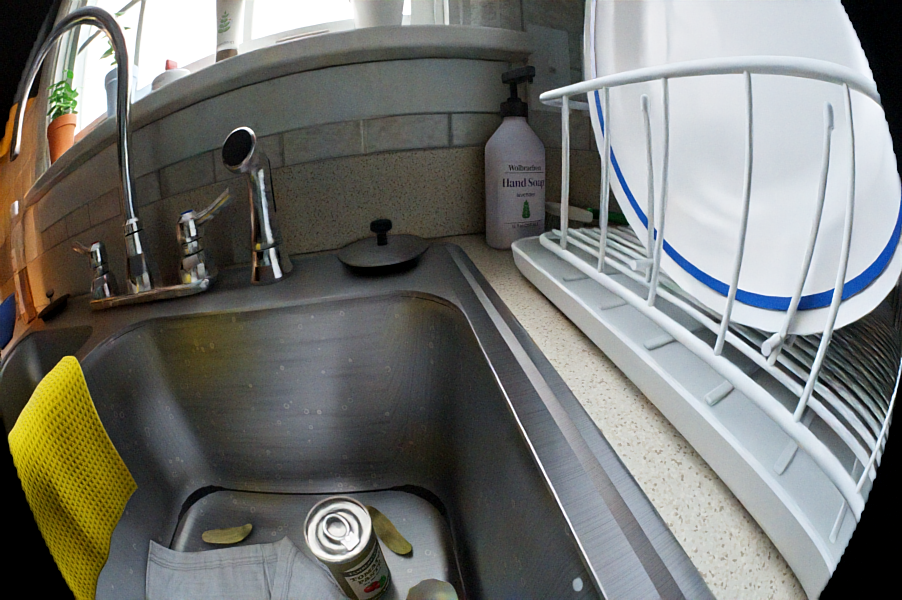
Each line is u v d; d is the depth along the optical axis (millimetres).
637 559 63
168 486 216
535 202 339
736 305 101
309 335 254
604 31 174
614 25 164
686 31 115
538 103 395
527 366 160
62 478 65
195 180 331
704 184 127
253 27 331
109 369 172
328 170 357
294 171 348
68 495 65
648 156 147
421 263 315
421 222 399
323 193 364
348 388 272
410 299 260
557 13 358
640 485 89
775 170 81
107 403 160
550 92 206
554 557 83
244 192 340
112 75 204
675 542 62
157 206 309
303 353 256
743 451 61
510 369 160
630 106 170
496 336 189
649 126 142
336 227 380
